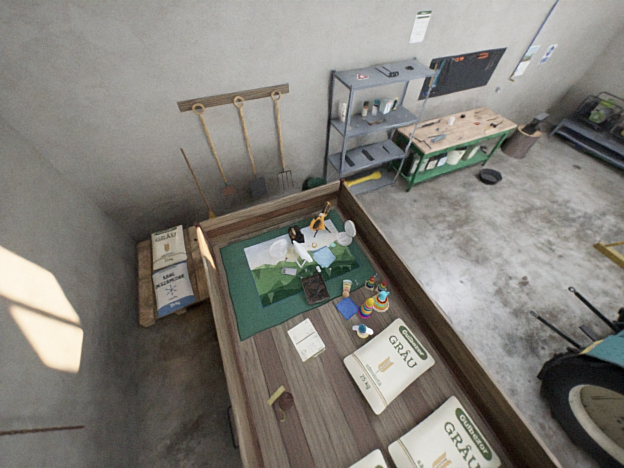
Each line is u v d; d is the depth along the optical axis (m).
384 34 2.775
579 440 2.194
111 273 2.680
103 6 1.768
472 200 4.215
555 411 2.322
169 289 2.815
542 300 3.132
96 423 1.848
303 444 1.625
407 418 1.723
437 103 3.965
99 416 1.896
